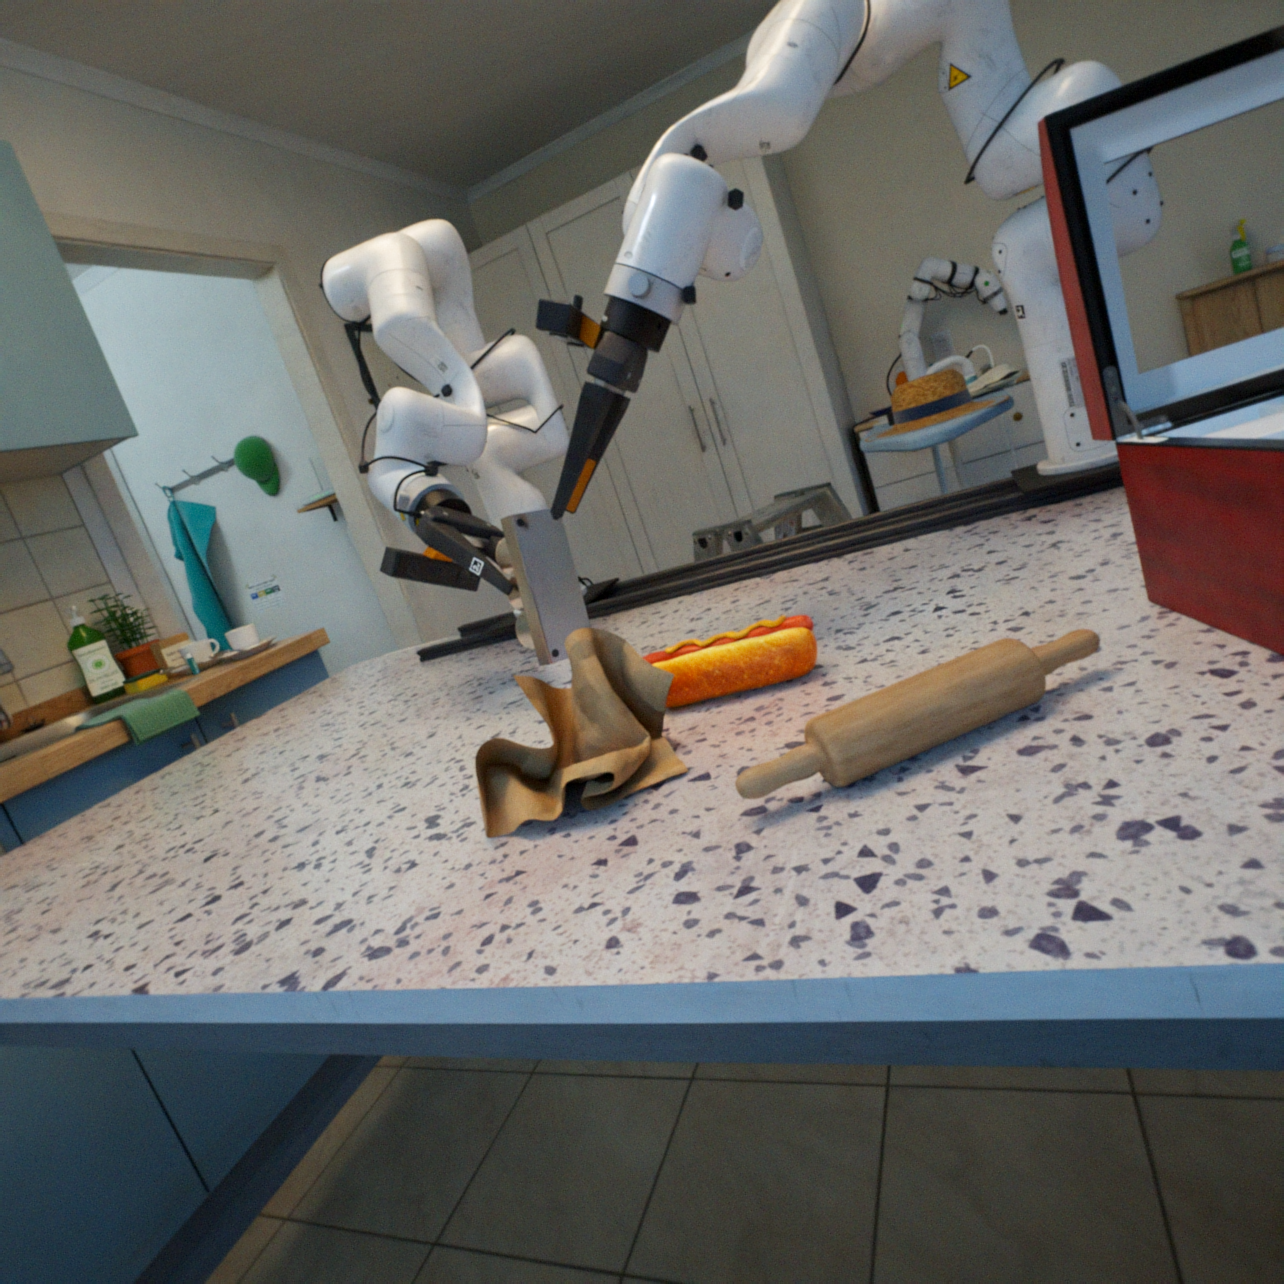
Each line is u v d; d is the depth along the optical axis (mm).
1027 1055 300
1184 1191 953
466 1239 1214
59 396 1662
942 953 301
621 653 609
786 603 909
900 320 3502
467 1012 388
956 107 877
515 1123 1409
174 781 1087
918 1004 299
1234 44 480
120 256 2266
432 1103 1527
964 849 359
